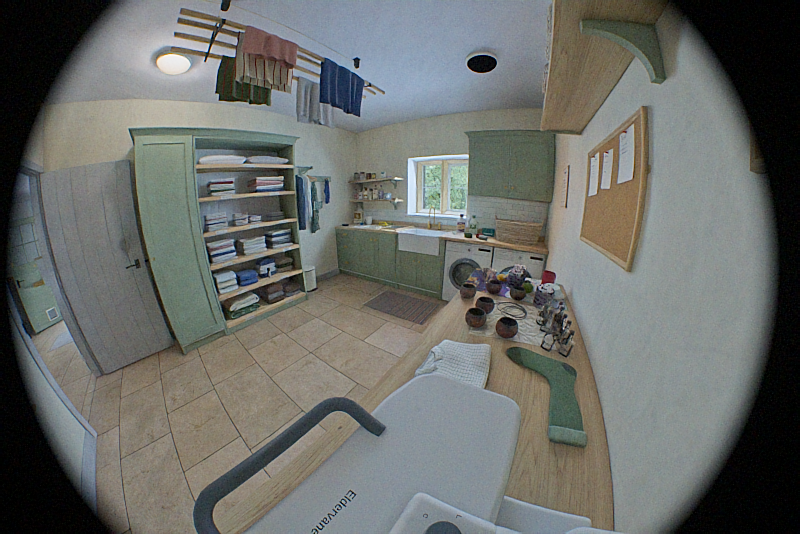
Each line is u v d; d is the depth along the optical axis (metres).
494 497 0.159
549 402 0.416
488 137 2.195
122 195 1.044
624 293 0.410
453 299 1.034
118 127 0.868
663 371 0.193
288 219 2.447
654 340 0.244
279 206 2.717
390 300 2.921
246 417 1.106
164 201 1.248
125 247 1.150
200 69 0.995
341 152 3.451
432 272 2.860
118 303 1.117
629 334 0.344
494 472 0.190
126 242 1.153
